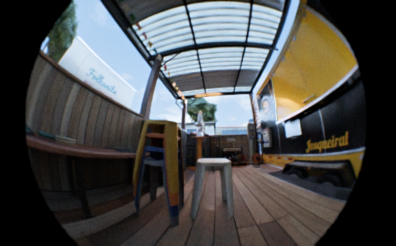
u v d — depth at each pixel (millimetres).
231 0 810
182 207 645
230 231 330
